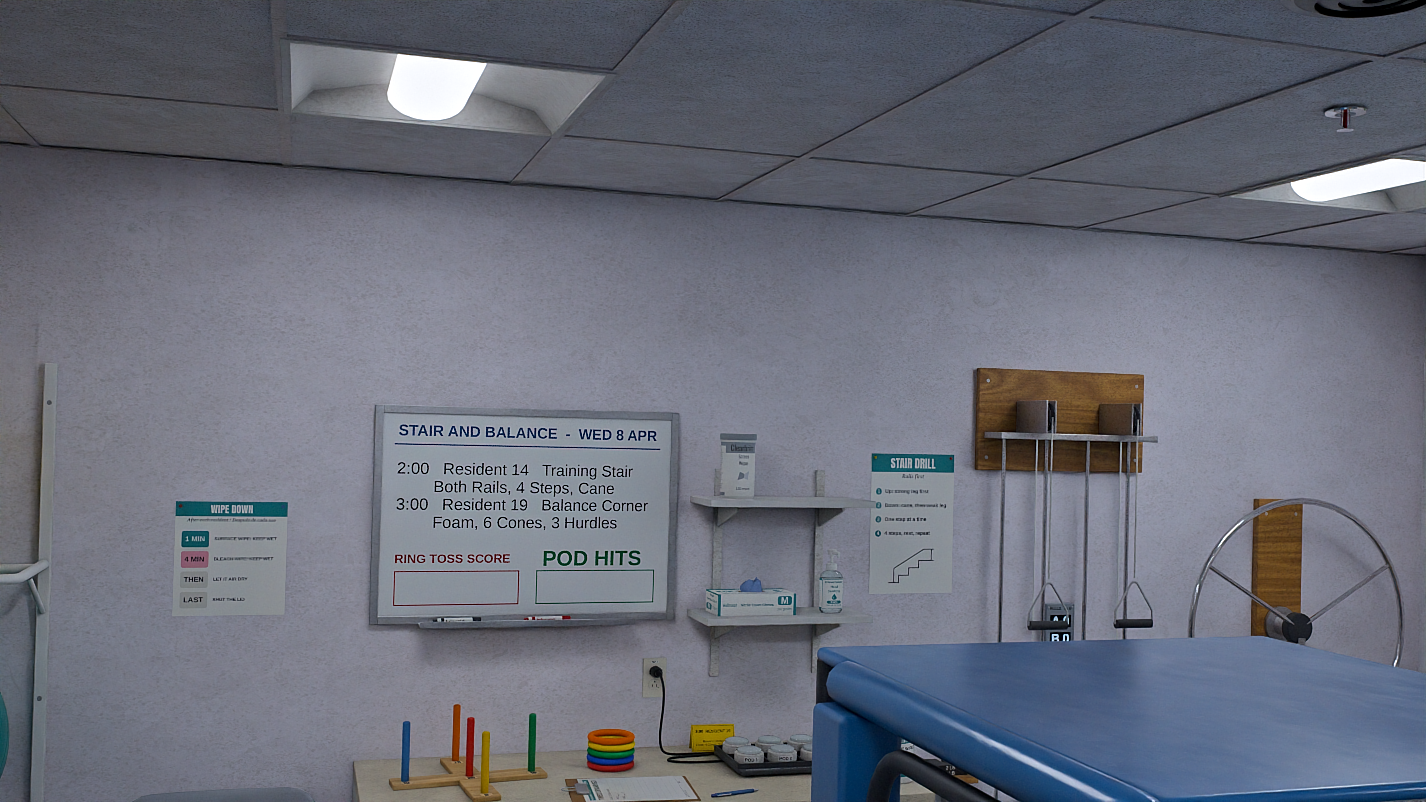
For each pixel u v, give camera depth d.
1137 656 2.165
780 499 3.820
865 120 2.886
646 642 3.873
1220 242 4.465
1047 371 4.244
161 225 3.494
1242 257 4.491
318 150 3.374
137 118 3.062
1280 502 4.369
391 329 3.666
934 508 4.146
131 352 3.471
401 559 3.658
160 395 3.491
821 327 4.040
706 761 3.698
